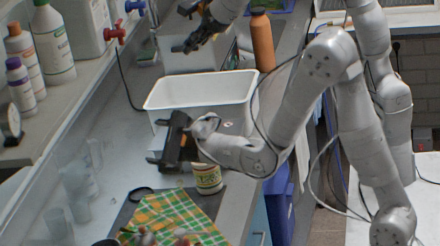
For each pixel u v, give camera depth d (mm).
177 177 2656
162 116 2772
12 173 2134
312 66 1856
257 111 2913
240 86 2932
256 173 2082
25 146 2085
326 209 4110
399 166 2711
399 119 2627
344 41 1864
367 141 1942
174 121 2104
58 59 2320
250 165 2075
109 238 2244
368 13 2443
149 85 3214
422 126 4494
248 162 2075
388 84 2584
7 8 1976
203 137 2109
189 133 2150
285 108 1965
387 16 3619
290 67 3206
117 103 3122
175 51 2893
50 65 2324
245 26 3633
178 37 2881
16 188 2470
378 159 1966
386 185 2035
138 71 3331
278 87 3081
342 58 1844
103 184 2671
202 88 2945
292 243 3566
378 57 2530
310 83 1884
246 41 3668
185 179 2642
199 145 2126
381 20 2459
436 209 2641
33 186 2539
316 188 3878
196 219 2454
